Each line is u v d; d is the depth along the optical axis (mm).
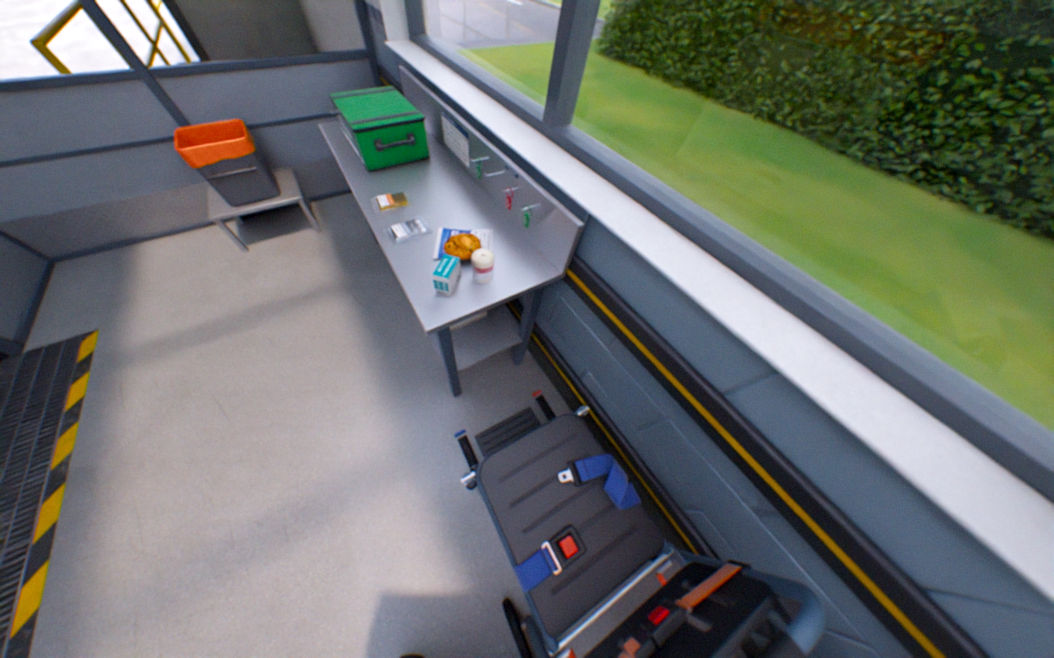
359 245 2015
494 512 800
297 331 1595
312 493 1165
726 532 798
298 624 953
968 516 372
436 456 1266
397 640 942
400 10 1463
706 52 4326
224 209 1723
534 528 783
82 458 1196
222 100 1638
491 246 950
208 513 1111
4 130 1361
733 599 542
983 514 374
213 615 955
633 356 840
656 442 911
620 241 711
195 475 1182
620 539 777
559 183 792
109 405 1323
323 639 936
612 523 797
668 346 691
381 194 1098
